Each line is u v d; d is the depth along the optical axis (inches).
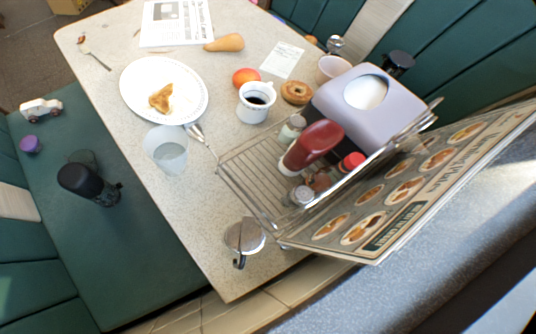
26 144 35.33
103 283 29.44
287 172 20.23
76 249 31.40
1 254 21.42
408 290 10.94
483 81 25.93
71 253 31.19
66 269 30.38
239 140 24.17
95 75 28.87
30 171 36.55
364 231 11.27
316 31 43.58
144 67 28.06
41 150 37.98
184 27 31.33
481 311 9.24
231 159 21.81
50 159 37.21
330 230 14.13
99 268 30.26
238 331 13.75
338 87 16.76
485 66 25.13
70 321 23.33
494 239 11.62
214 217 21.27
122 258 30.70
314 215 18.74
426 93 32.37
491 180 13.04
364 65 17.62
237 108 24.34
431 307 10.51
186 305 29.04
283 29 30.85
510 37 22.55
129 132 25.23
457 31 25.58
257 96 24.36
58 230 32.57
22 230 27.03
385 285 11.16
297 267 20.72
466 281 10.87
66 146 37.99
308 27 44.57
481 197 12.64
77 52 30.96
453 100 29.58
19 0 91.36
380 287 11.14
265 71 27.70
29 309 19.84
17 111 41.73
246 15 32.41
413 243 11.91
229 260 19.69
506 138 10.18
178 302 33.60
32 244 27.05
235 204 21.63
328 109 17.16
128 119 25.89
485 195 12.68
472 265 11.16
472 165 9.90
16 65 72.68
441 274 11.10
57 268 28.29
